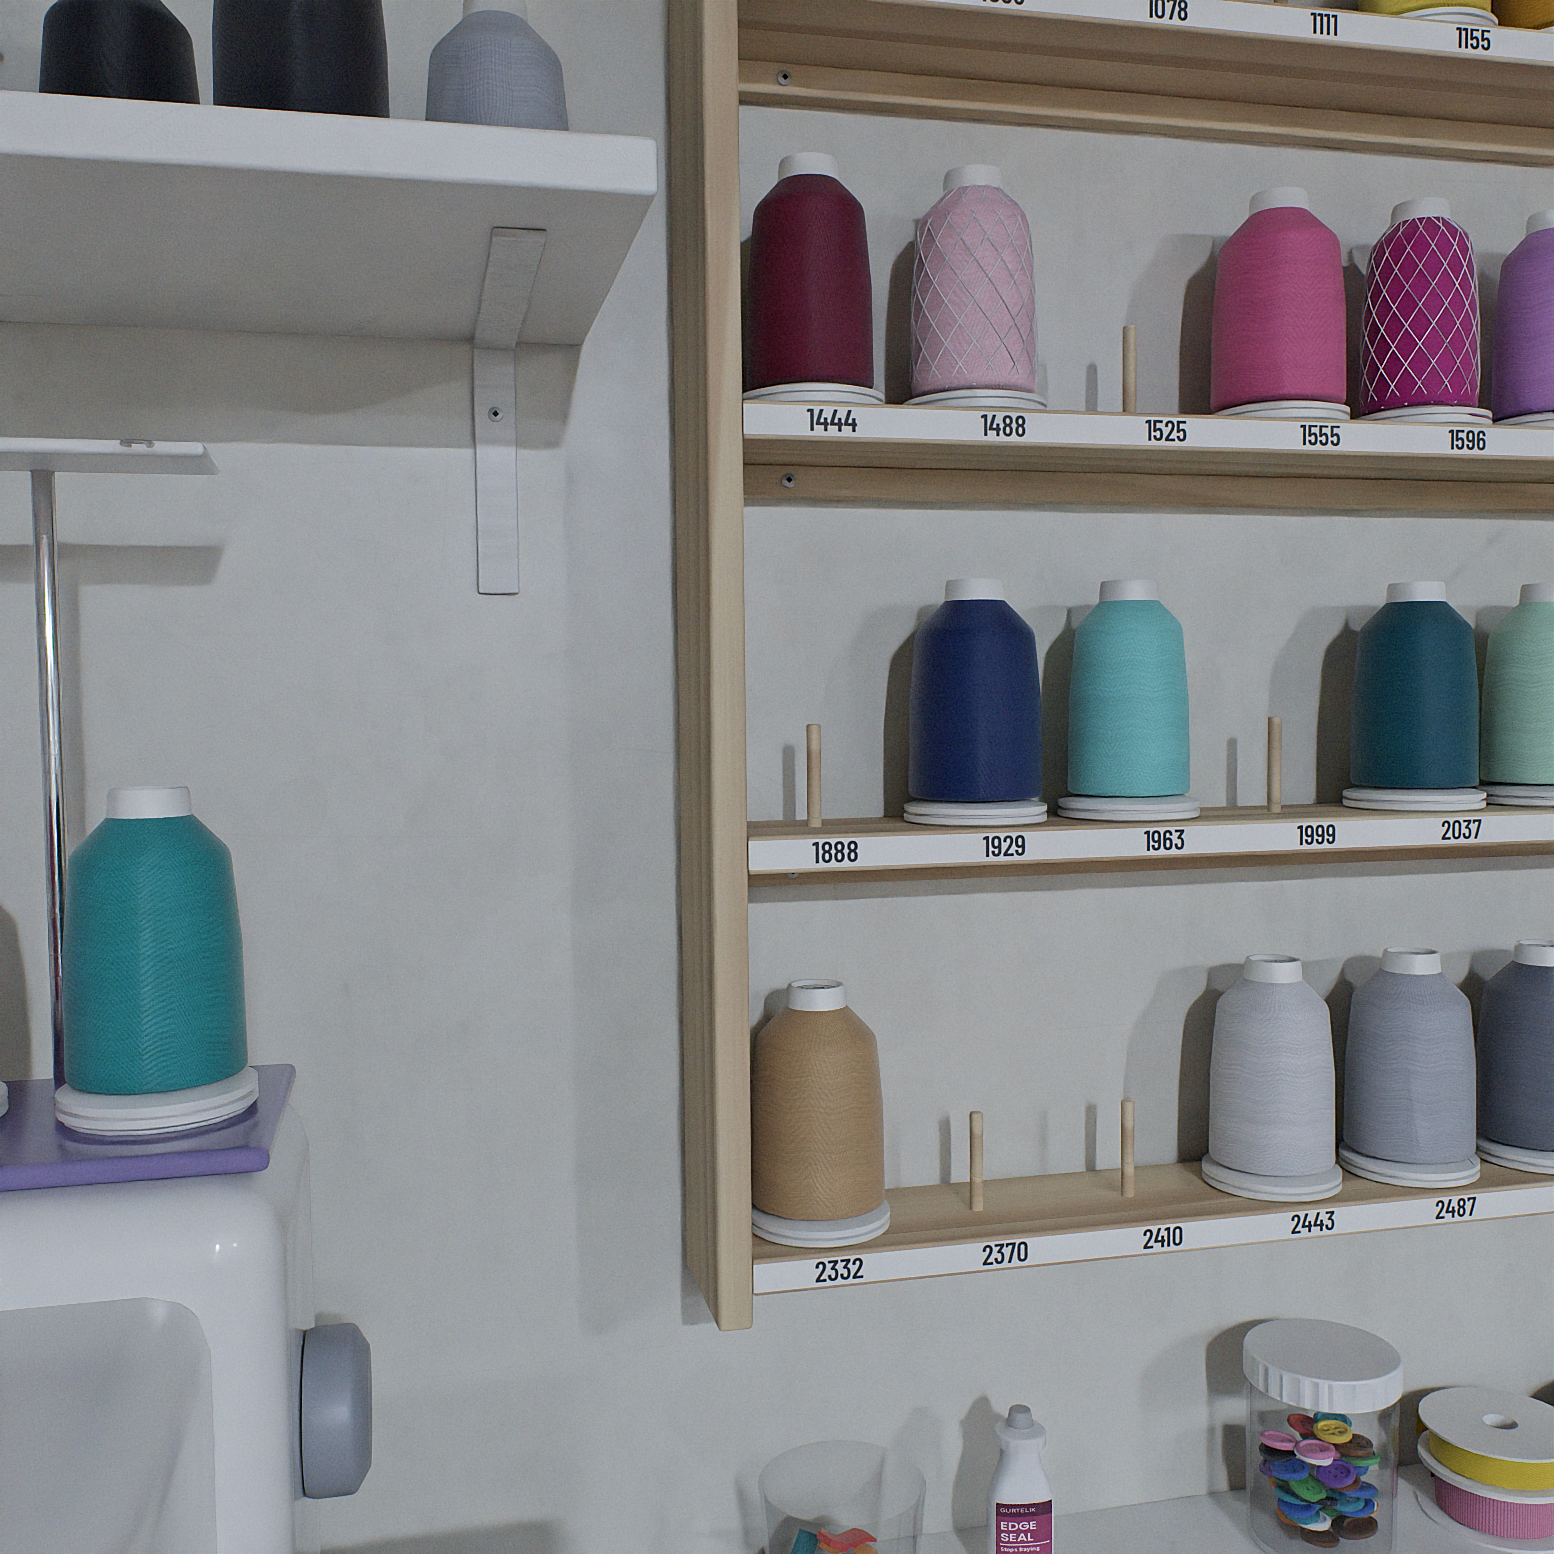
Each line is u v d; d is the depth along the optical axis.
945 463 0.688
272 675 0.653
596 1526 0.705
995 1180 0.733
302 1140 0.556
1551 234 0.721
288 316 0.617
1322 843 0.684
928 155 0.706
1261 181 0.745
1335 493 0.750
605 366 0.678
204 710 0.647
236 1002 0.508
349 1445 0.501
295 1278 0.495
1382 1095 0.721
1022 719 0.657
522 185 0.462
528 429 0.672
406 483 0.661
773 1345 0.720
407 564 0.663
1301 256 0.675
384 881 0.668
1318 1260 0.785
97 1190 0.455
